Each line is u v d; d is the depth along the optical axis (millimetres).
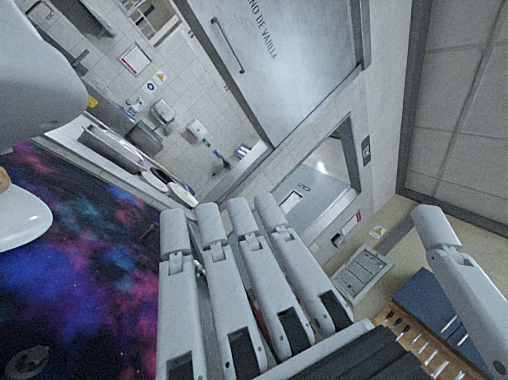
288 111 869
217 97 2993
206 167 3500
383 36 972
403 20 988
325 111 1020
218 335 63
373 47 974
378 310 1793
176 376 55
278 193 2348
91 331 269
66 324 254
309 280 81
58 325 247
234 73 669
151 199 764
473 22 926
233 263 85
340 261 2207
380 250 2009
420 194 2096
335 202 1845
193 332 62
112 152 751
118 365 262
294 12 672
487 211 1662
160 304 69
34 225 308
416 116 1490
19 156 423
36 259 287
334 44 819
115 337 287
